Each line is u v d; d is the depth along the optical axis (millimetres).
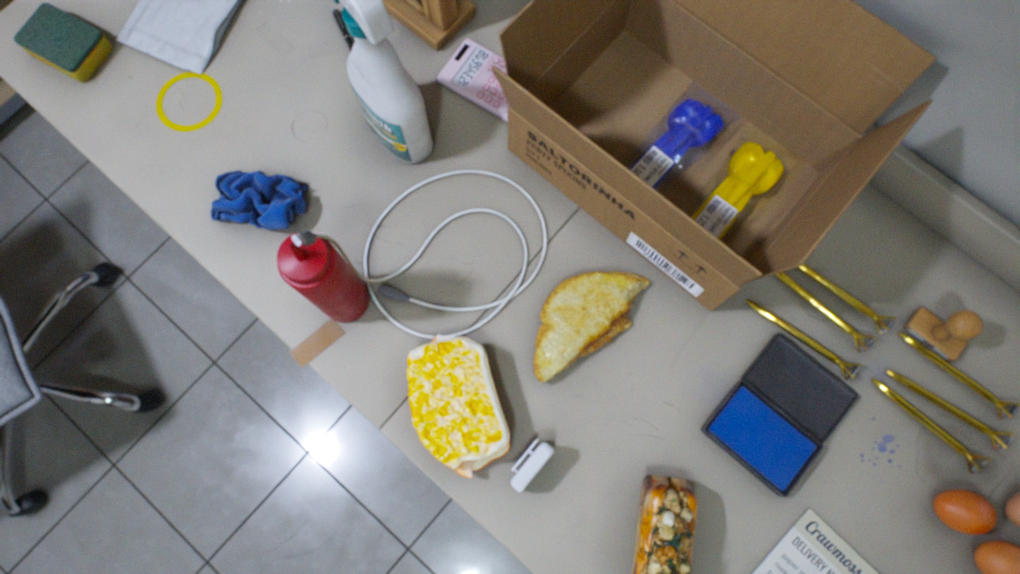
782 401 748
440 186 816
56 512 1591
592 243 797
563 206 809
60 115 844
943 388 753
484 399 708
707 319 774
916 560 709
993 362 759
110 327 1699
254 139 834
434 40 843
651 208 650
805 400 748
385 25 595
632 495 728
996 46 593
